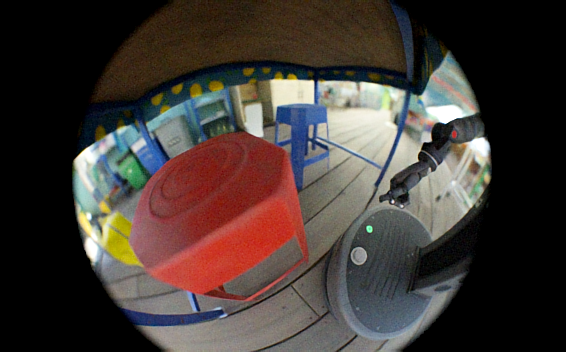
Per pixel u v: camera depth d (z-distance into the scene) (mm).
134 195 744
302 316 212
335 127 1614
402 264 142
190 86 331
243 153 143
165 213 75
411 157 889
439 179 528
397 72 221
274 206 89
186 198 90
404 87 258
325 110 500
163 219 68
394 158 888
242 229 77
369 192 612
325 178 749
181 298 201
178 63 152
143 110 224
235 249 80
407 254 154
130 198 699
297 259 396
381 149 1040
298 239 159
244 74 448
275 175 106
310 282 316
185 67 202
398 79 260
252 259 103
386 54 139
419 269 94
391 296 94
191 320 81
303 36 179
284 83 1415
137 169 726
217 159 142
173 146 995
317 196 640
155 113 283
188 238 59
